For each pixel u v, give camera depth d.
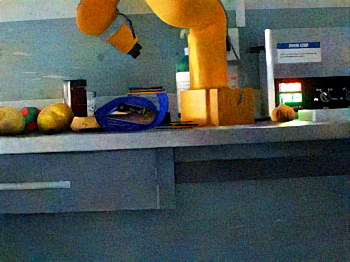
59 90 2.133
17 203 1.554
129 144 1.536
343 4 2.138
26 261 2.142
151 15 2.132
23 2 2.127
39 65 2.131
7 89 2.131
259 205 2.146
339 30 1.852
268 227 2.148
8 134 1.638
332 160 2.094
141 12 2.132
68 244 2.142
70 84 1.885
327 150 1.563
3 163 1.552
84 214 2.141
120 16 1.929
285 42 1.851
